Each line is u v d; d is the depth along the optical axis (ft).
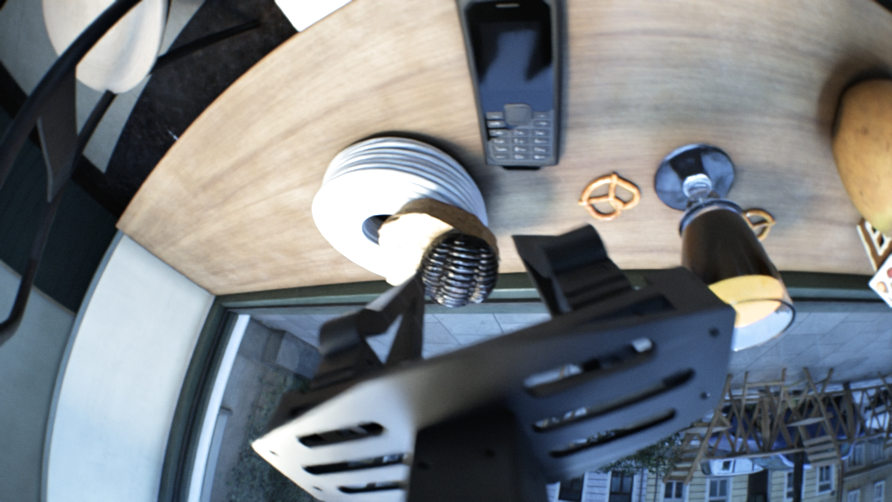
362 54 0.580
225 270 1.829
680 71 0.465
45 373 2.614
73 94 0.342
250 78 0.621
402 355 0.492
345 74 0.632
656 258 1.065
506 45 0.499
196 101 2.333
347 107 0.727
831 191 0.499
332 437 0.383
